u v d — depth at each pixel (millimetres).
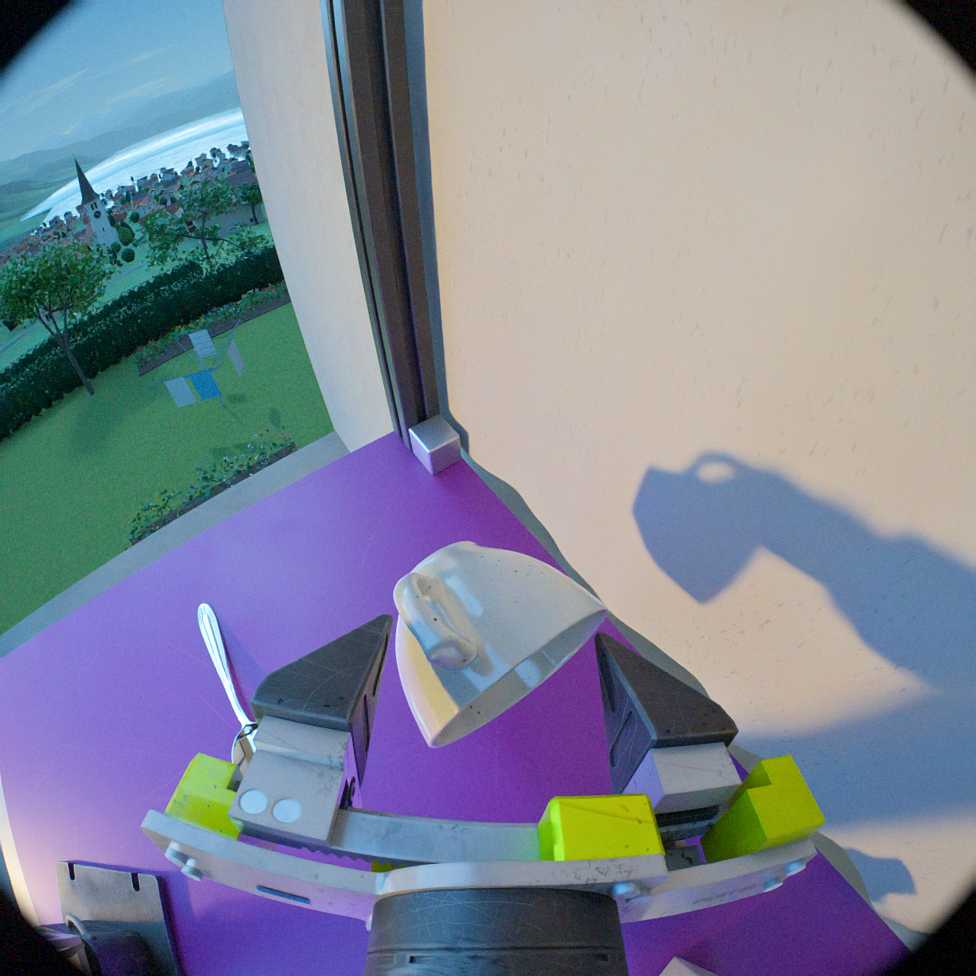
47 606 1086
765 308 133
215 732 278
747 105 96
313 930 191
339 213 541
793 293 121
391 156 244
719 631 256
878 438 121
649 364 200
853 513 144
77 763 237
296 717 90
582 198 182
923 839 128
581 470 298
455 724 179
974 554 97
